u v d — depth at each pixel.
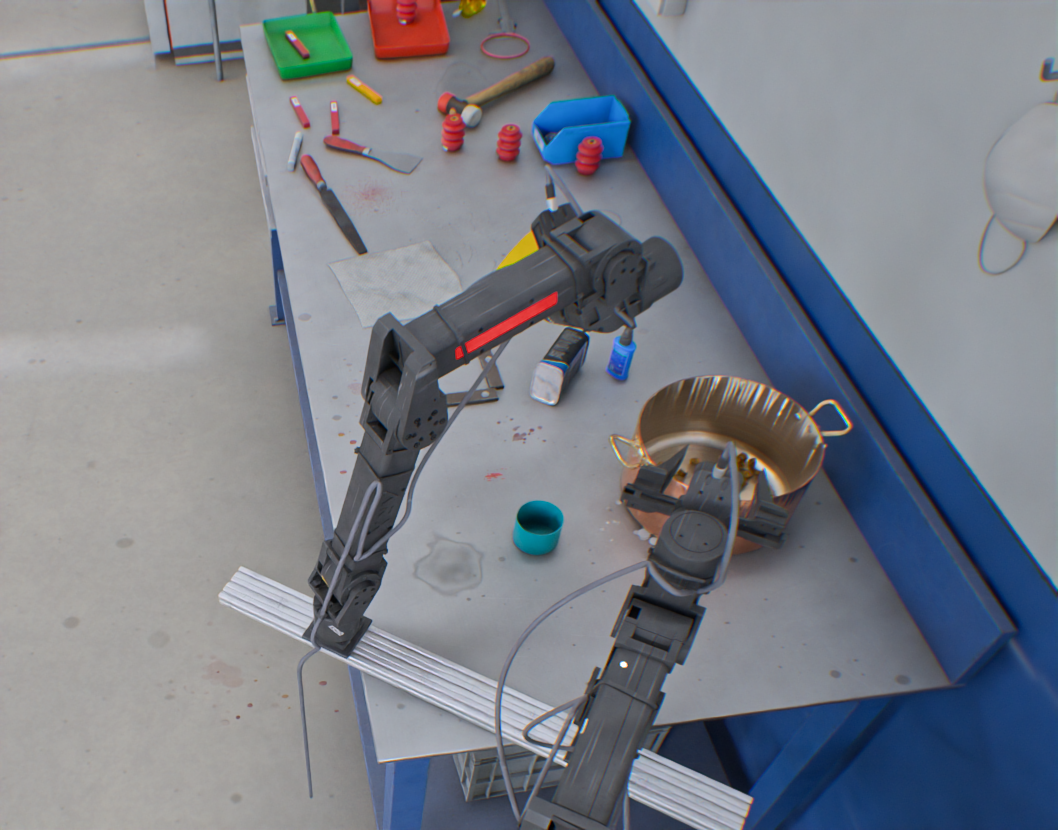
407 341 0.969
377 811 1.868
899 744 1.416
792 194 1.502
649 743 1.800
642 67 1.953
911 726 1.383
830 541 1.385
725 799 1.151
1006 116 1.083
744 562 1.373
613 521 1.428
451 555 1.409
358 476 1.113
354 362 1.659
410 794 1.418
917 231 1.244
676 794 1.159
